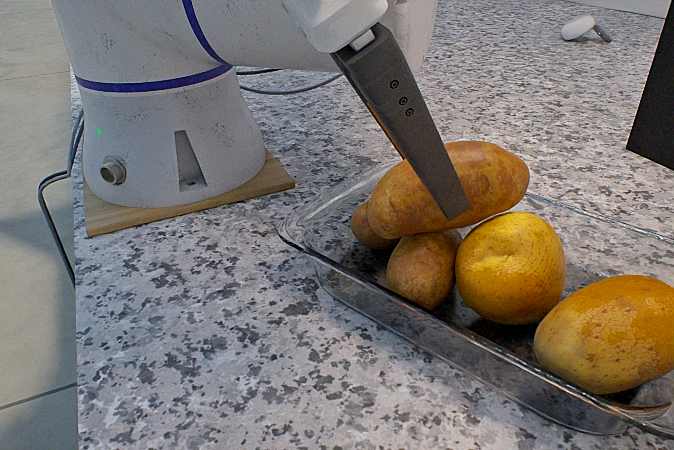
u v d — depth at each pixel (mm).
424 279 319
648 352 257
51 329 1591
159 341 354
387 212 315
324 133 663
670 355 258
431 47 1028
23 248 1982
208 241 458
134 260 437
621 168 553
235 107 519
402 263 326
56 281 1798
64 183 2446
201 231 472
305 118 712
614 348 258
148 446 285
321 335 354
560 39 1050
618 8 1287
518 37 1077
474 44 1038
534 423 290
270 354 340
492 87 801
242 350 344
